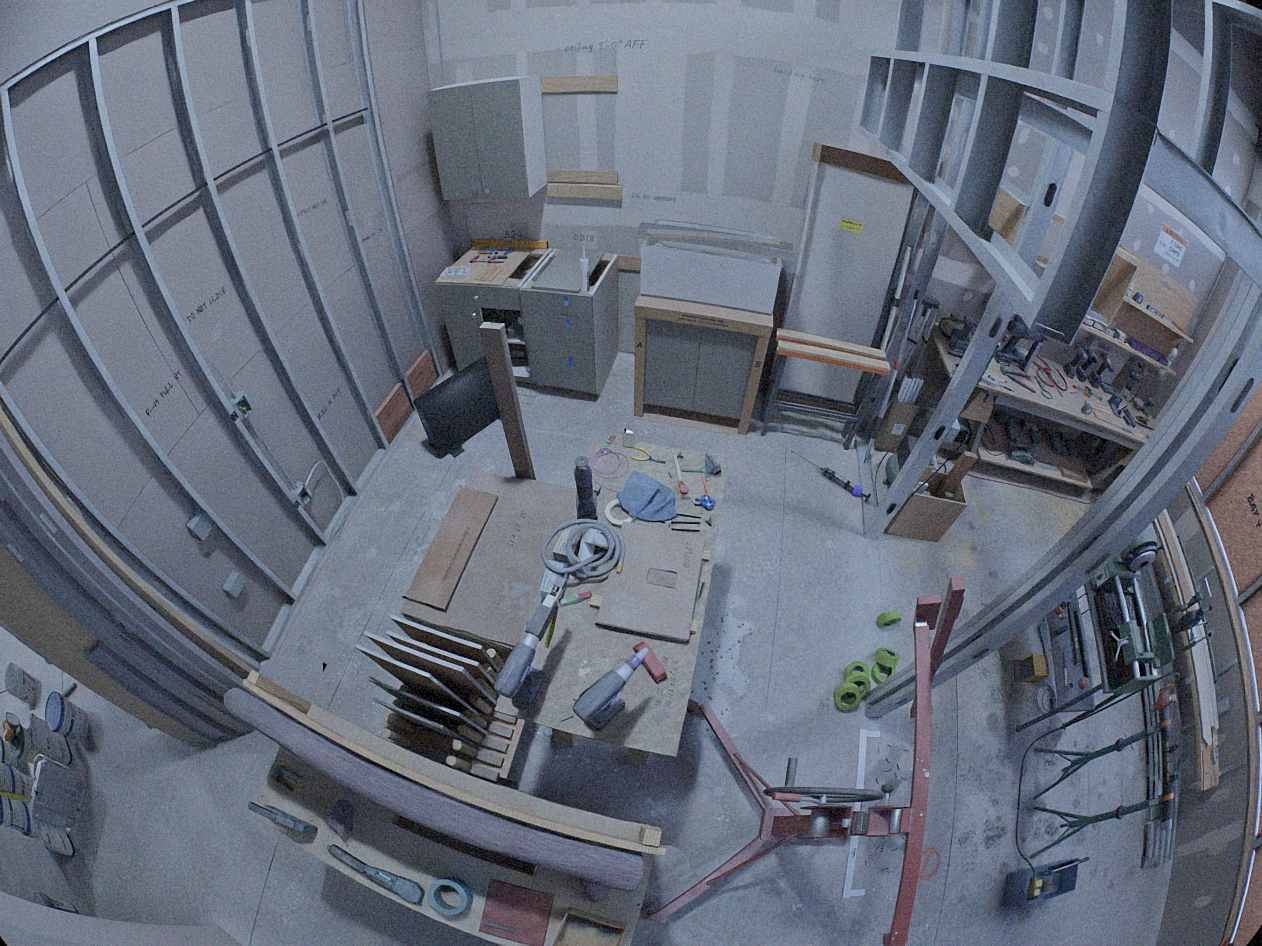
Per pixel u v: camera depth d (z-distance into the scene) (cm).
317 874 139.9
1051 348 263.2
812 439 321.0
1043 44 120.2
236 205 150.6
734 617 238.9
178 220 122.6
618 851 86.0
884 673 214.3
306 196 191.3
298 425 232.2
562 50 211.9
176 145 104.7
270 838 146.2
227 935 96.3
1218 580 145.7
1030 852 133.1
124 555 124.9
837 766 185.6
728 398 305.4
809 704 207.2
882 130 127.8
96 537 99.1
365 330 273.3
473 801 89.3
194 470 164.1
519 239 321.2
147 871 102.6
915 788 83.0
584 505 174.3
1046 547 257.0
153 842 118.2
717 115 228.1
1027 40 44.1
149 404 133.5
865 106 148.5
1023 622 110.2
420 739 173.2
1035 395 240.4
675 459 197.4
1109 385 256.8
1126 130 27.0
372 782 82.1
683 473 194.8
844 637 229.1
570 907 91.7
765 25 178.7
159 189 106.6
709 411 317.6
